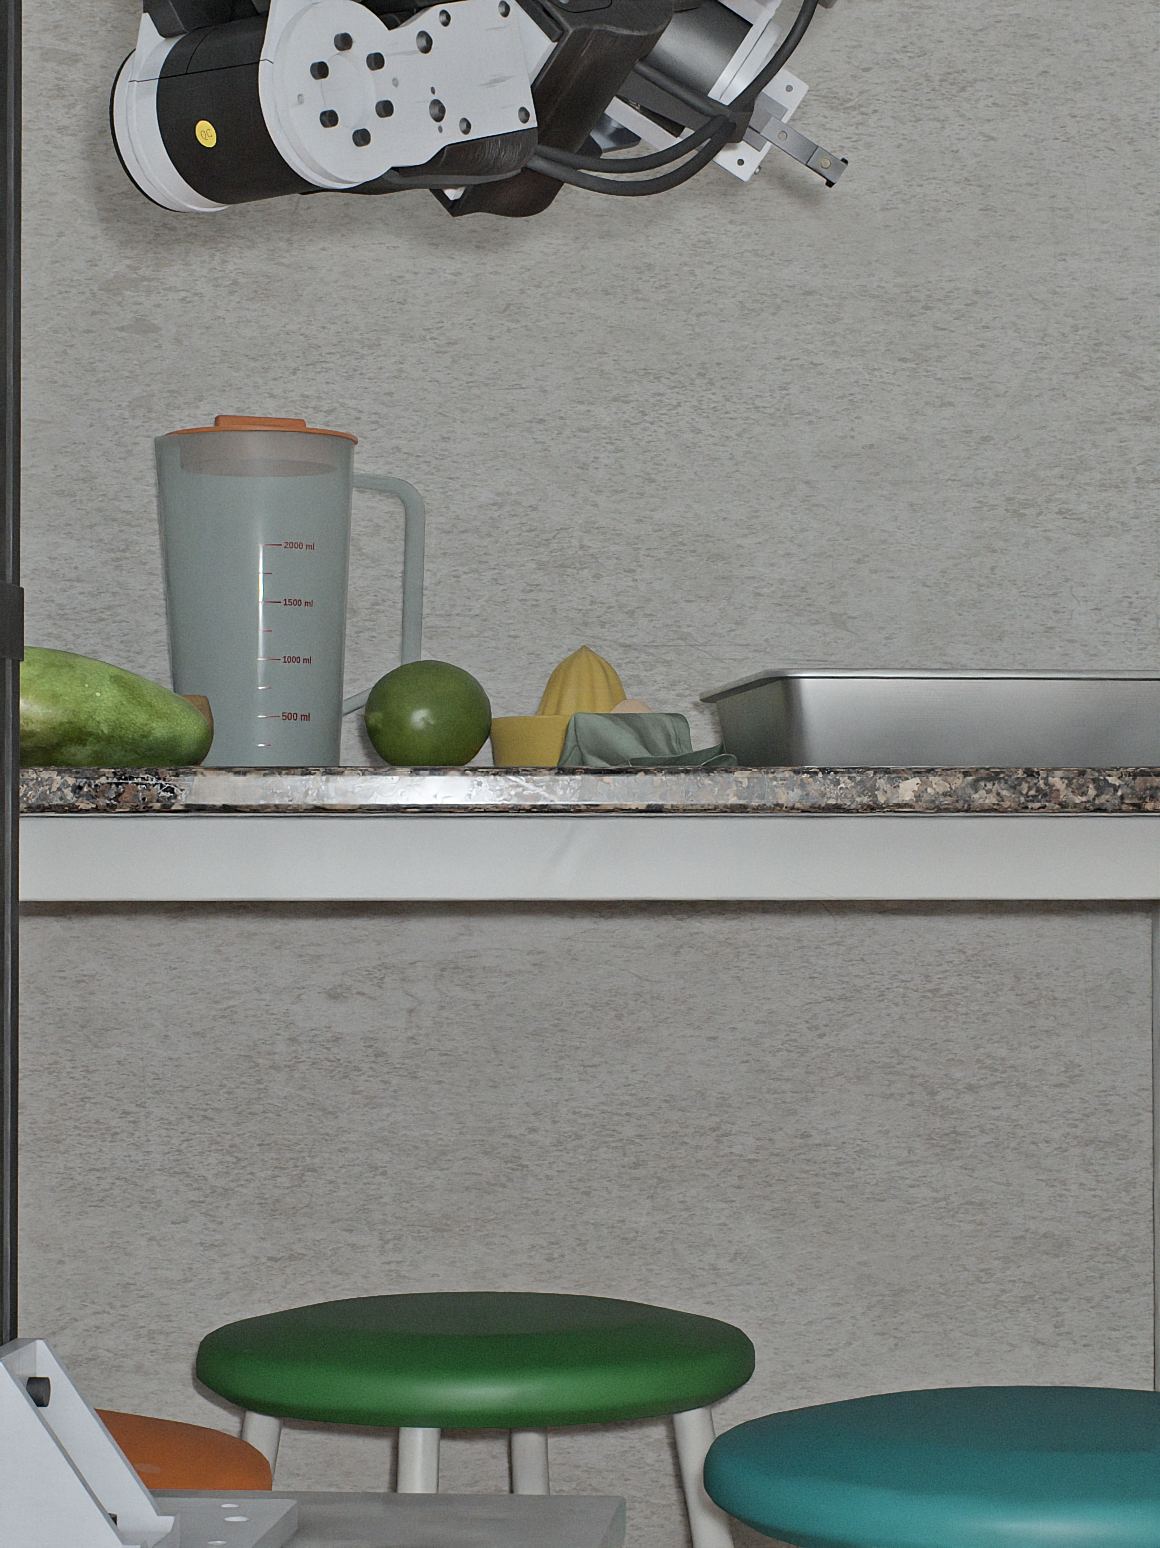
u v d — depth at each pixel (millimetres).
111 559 2323
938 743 1723
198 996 2317
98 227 2329
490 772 1616
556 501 2338
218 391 2330
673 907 2334
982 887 1685
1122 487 2357
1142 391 2359
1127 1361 2339
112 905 2317
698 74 1268
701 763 1902
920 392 2352
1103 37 2365
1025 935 2345
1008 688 1723
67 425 2325
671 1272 2327
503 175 1184
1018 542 2352
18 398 1204
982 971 2342
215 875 1668
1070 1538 1419
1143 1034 2346
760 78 1257
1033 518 2353
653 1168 2328
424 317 2338
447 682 1834
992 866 1686
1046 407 2356
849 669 1704
